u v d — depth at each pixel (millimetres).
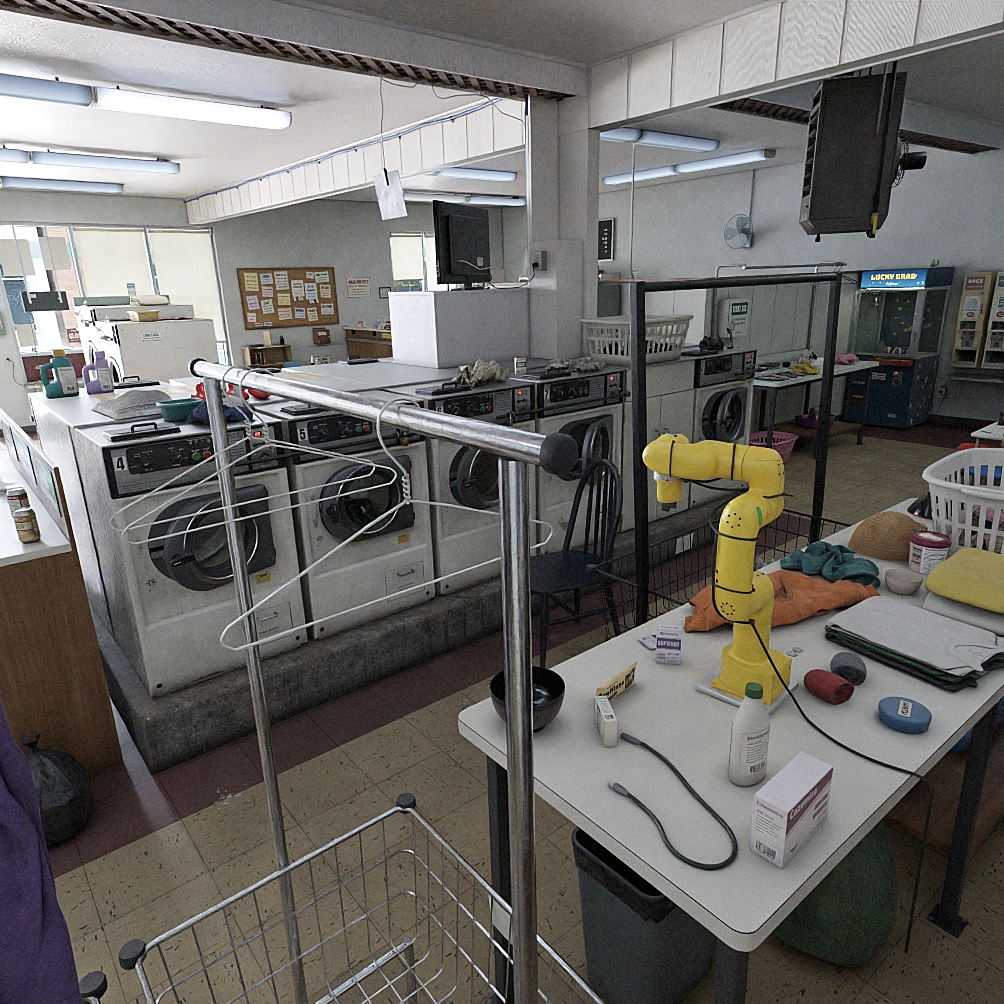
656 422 4475
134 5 2792
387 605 3468
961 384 8168
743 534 1458
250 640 1258
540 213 4550
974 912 2102
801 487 6156
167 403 3008
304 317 11499
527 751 648
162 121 5375
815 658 1813
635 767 1432
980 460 2693
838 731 1527
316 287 11518
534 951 721
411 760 2811
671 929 1696
